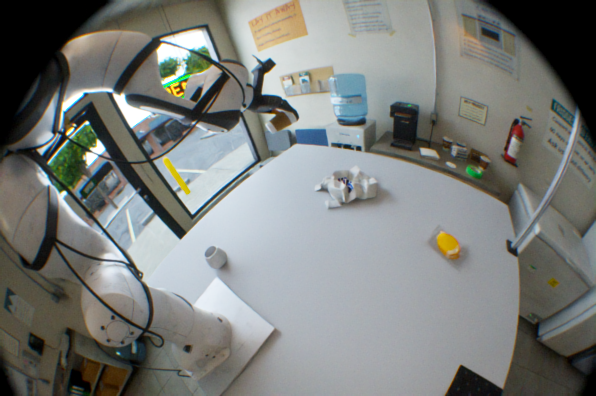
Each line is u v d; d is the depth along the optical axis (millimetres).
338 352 385
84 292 117
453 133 795
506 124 400
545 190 370
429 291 404
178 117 221
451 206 540
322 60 882
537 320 521
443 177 644
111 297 135
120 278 165
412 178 676
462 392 224
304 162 932
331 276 506
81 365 697
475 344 279
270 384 369
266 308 494
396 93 844
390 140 1035
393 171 730
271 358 409
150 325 213
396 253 495
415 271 448
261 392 360
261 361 409
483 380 213
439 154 845
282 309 482
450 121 742
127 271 195
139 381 1193
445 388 253
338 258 534
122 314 143
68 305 676
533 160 360
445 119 759
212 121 263
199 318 365
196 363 362
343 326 419
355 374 345
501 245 385
